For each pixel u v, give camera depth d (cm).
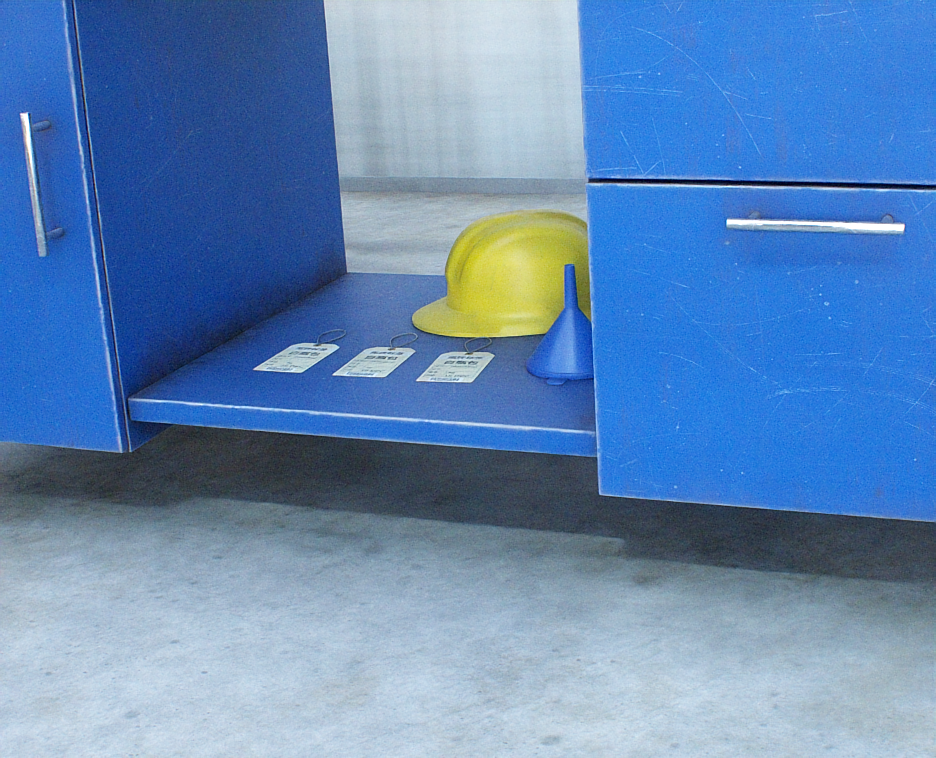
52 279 183.9
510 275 202.1
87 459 223.5
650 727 143.5
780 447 156.4
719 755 137.9
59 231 180.3
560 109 381.2
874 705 144.0
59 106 176.0
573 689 151.4
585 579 175.2
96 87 178.1
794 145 146.5
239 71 208.1
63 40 173.1
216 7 201.5
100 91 178.9
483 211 373.1
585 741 141.9
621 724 144.4
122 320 186.2
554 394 178.6
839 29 141.6
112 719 150.7
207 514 200.7
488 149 391.5
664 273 155.4
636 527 188.2
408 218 370.9
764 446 157.0
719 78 147.2
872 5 139.7
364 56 396.1
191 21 196.1
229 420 182.9
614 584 173.4
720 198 150.8
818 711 143.9
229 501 204.6
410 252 336.4
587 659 157.1
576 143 382.4
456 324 204.4
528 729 144.7
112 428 187.4
